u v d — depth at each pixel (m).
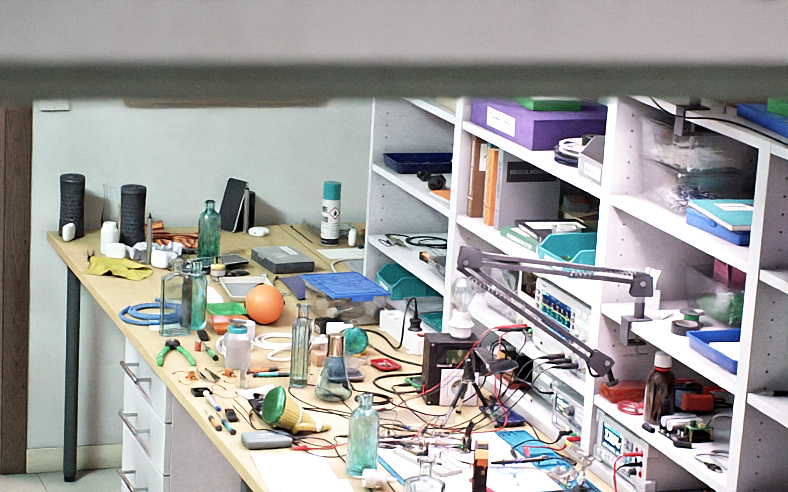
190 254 5.970
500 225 4.902
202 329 5.243
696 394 4.250
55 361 6.286
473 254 4.130
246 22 0.554
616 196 4.257
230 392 4.762
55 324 6.259
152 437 5.147
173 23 0.547
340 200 6.142
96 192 6.205
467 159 5.025
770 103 3.856
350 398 4.769
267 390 4.759
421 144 5.630
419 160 5.611
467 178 5.037
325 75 0.622
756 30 0.606
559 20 0.584
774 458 3.832
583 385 4.428
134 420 5.321
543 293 4.632
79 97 0.607
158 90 0.608
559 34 0.585
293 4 0.557
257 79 0.615
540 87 0.648
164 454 5.049
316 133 6.397
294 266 5.826
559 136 4.691
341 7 0.562
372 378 4.926
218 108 6.271
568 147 4.549
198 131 6.267
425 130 5.625
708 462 3.972
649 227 4.319
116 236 5.915
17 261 6.165
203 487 5.102
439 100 0.646
